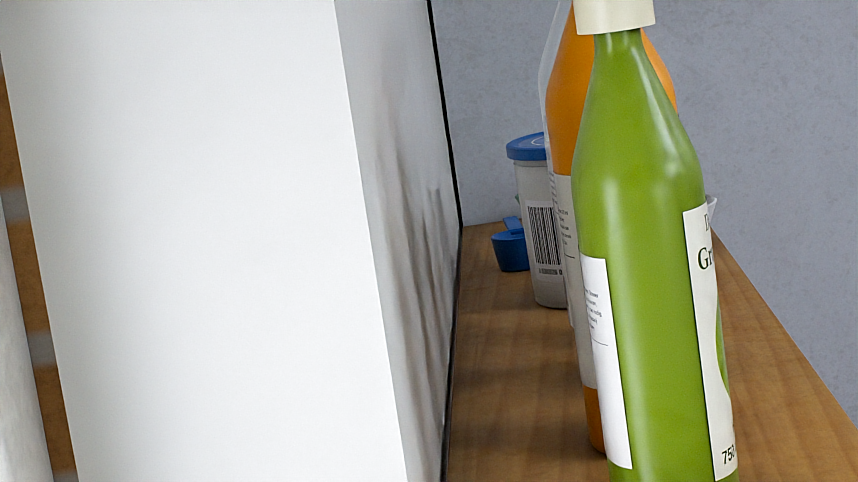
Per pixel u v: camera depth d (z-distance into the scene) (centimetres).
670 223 81.7
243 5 75.6
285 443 78.8
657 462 83.6
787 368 110.3
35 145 77.0
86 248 77.6
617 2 82.4
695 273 82.4
